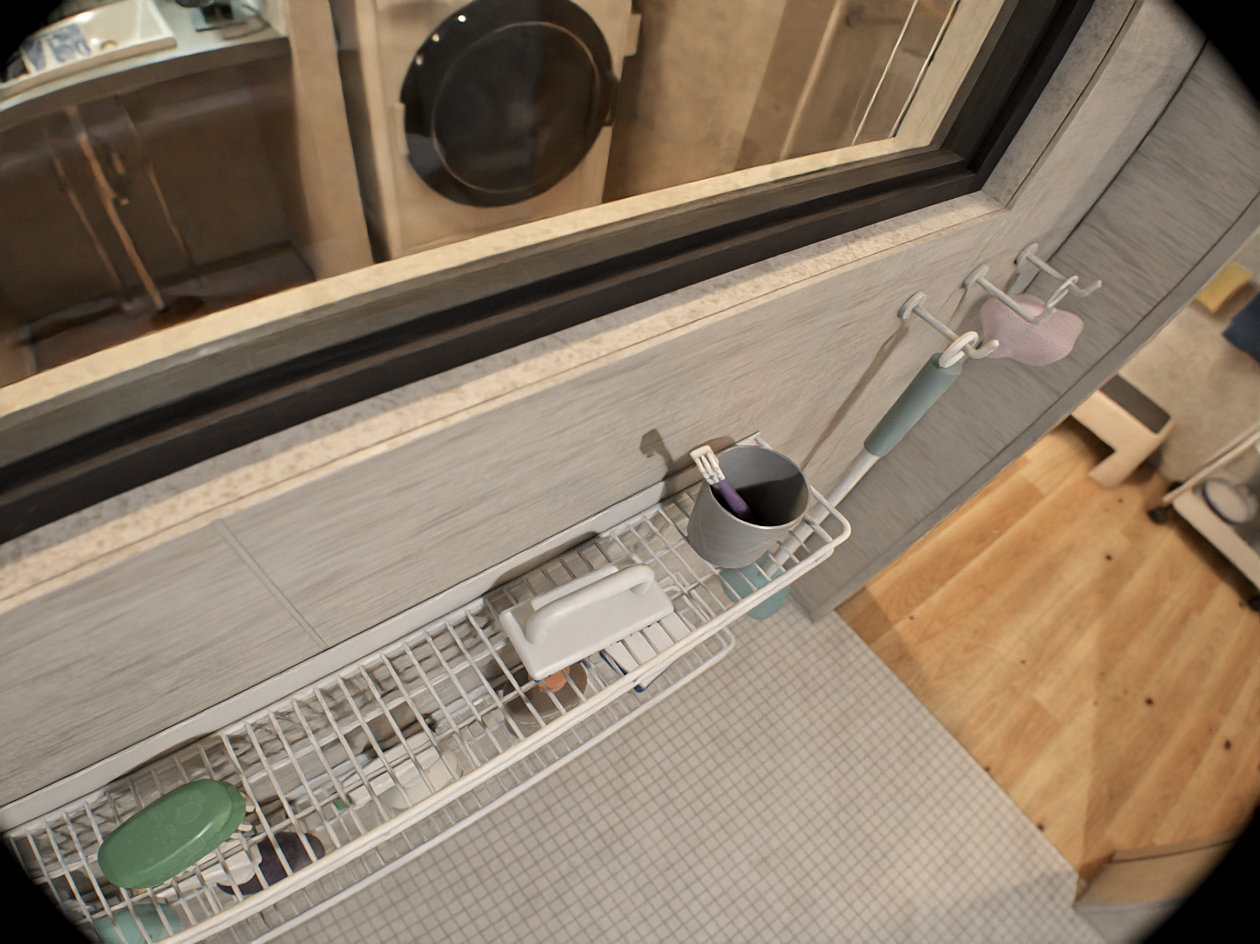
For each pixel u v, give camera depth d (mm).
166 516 239
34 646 229
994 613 1501
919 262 459
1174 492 1694
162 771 384
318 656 388
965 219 466
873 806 1199
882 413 788
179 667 307
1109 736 1337
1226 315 1546
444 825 1089
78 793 338
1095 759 1300
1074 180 524
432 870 1042
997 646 1447
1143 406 1730
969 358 831
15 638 219
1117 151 534
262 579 293
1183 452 1803
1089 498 1773
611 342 330
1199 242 553
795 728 1278
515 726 412
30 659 233
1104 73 385
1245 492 1678
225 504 247
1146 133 545
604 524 500
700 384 405
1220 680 1455
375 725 587
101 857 290
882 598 1488
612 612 434
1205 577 1654
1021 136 454
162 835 301
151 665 290
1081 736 1331
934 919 1077
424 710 643
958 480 936
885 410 785
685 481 533
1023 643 1460
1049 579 1582
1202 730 1365
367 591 364
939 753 1278
